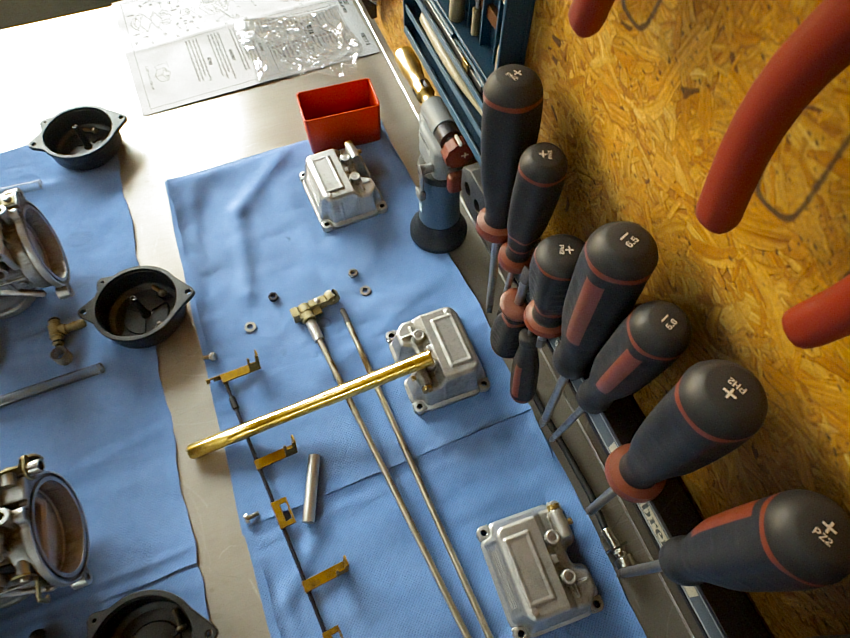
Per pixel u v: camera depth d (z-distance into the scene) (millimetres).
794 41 142
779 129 160
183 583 418
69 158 580
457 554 427
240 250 553
